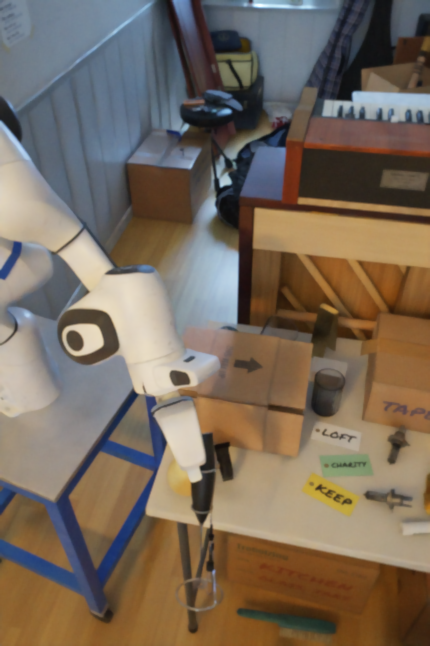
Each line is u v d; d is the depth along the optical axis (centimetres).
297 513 107.4
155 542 180.1
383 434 120.8
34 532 183.5
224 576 171.6
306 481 112.5
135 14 292.5
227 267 291.4
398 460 115.8
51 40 217.2
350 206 120.7
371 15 391.0
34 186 78.0
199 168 321.0
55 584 170.7
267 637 158.5
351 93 399.2
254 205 127.8
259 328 147.0
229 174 330.5
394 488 111.0
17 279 109.7
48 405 131.0
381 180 115.0
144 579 171.3
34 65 207.7
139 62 310.2
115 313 75.1
